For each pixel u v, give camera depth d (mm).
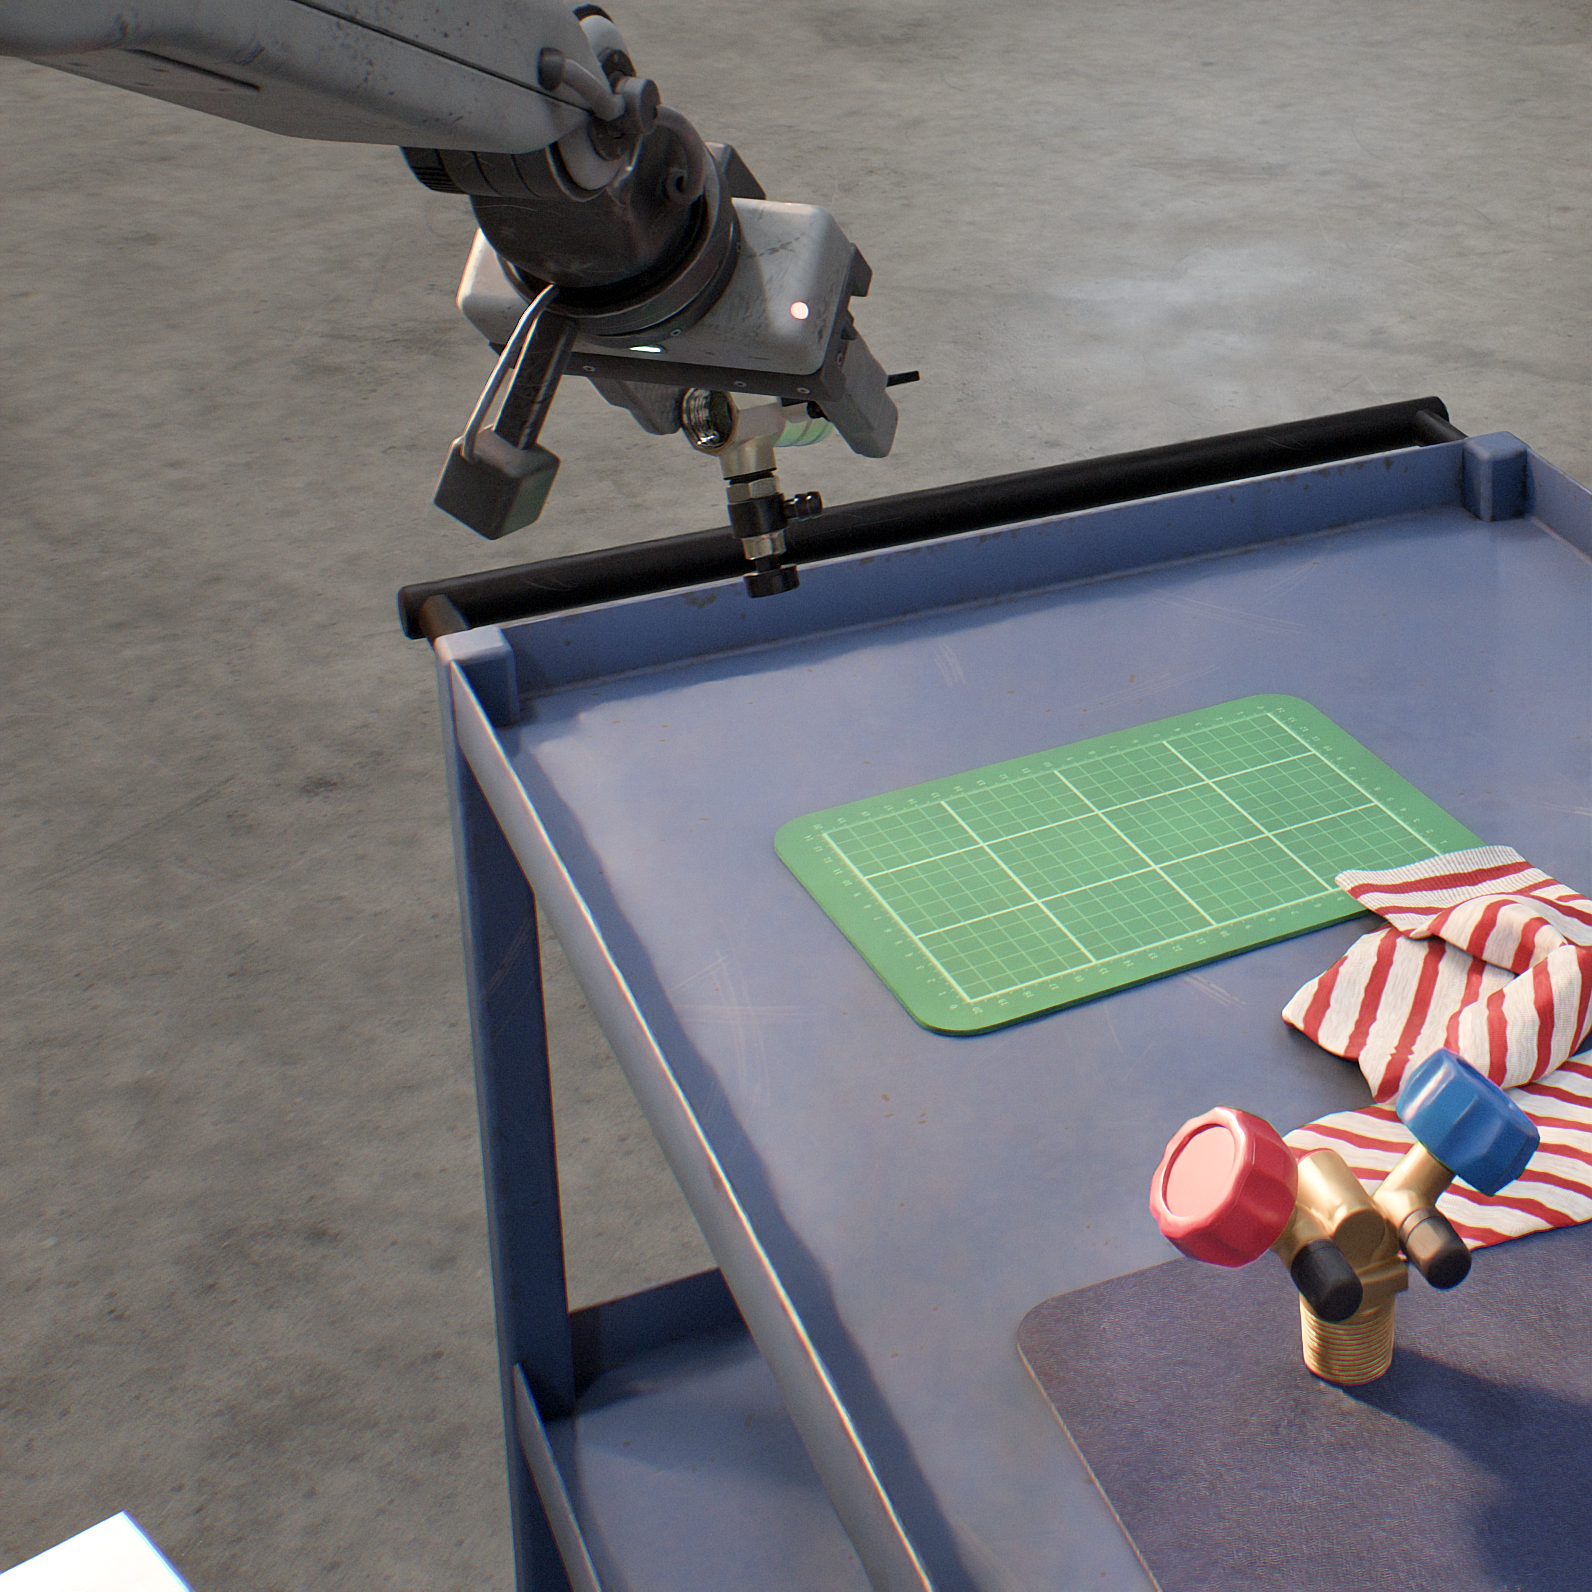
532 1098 1412
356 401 4082
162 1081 2666
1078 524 1469
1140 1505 903
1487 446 1540
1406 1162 947
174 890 2950
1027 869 1228
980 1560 889
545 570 1436
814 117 5276
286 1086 2654
